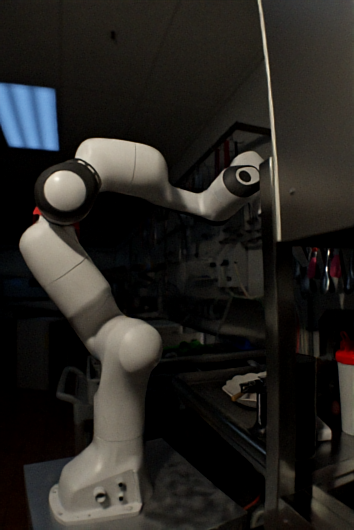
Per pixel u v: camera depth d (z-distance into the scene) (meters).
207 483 0.652
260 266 1.938
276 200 0.508
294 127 0.468
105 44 1.788
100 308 0.624
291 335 0.495
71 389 3.649
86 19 1.585
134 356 0.545
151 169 0.612
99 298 0.595
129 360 0.545
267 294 0.517
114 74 2.077
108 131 2.883
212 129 2.682
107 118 2.654
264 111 1.929
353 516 0.368
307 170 0.441
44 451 2.148
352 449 0.589
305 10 0.432
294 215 0.467
